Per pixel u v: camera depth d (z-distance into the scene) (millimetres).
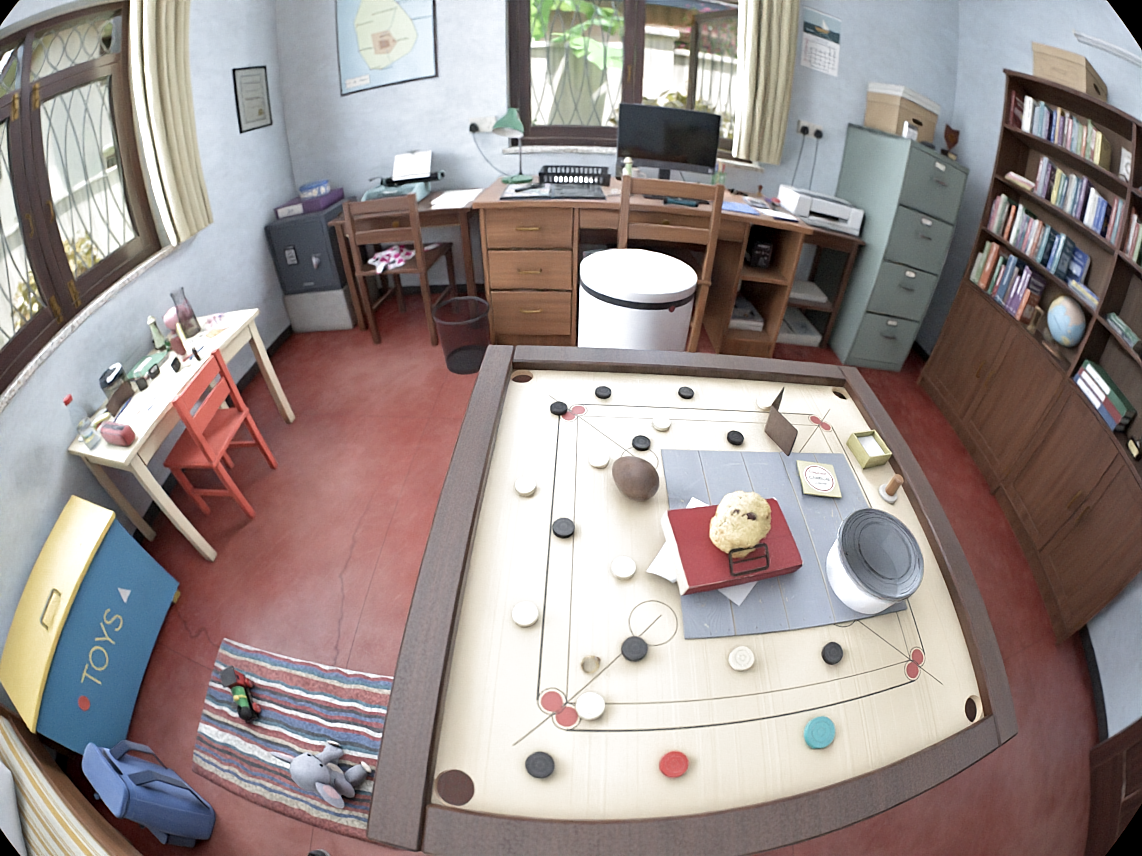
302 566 1204
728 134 2056
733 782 326
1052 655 705
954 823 449
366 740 828
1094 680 474
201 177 1217
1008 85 709
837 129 1715
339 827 631
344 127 1869
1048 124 593
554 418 750
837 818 254
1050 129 602
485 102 1829
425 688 395
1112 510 577
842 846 548
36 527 602
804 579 506
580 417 752
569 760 359
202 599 1051
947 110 1384
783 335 2202
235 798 605
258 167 1694
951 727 302
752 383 834
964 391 1598
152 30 521
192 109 992
